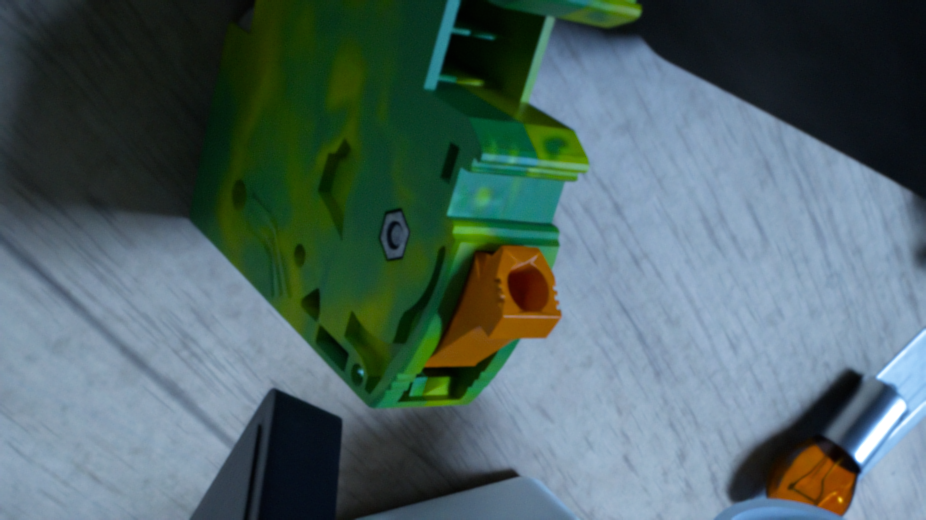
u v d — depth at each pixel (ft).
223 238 0.636
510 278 0.501
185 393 0.734
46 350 0.670
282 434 0.215
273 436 0.213
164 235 0.667
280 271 0.589
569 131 0.491
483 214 0.489
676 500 1.049
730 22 0.615
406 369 0.514
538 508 0.880
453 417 0.859
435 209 0.485
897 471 6.773
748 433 1.049
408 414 0.836
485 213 0.489
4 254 0.625
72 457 0.718
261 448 0.215
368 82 0.516
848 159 0.916
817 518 0.761
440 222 0.483
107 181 0.632
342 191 0.552
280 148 0.581
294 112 0.568
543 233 0.501
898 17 0.486
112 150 0.624
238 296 0.715
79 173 0.622
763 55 0.614
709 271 0.908
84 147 0.615
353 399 0.804
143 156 0.634
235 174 0.620
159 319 0.696
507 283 0.501
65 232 0.636
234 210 0.623
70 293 0.658
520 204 0.495
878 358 1.088
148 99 0.618
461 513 0.865
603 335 0.889
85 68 0.591
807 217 0.930
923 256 1.036
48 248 0.636
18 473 0.705
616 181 0.811
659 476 1.018
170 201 0.658
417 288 0.500
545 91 0.740
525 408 0.891
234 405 0.758
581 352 0.887
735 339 0.968
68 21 0.573
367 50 0.515
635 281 0.874
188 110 0.632
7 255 0.627
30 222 0.623
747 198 0.884
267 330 0.739
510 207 0.494
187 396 0.736
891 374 1.113
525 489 0.896
